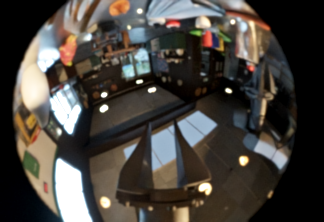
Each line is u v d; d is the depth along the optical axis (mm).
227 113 3639
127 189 51
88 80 4727
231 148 2243
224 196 1100
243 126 200
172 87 5450
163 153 2697
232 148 2227
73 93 3070
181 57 3588
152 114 4376
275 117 1597
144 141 89
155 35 3196
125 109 5055
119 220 918
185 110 3917
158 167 2336
